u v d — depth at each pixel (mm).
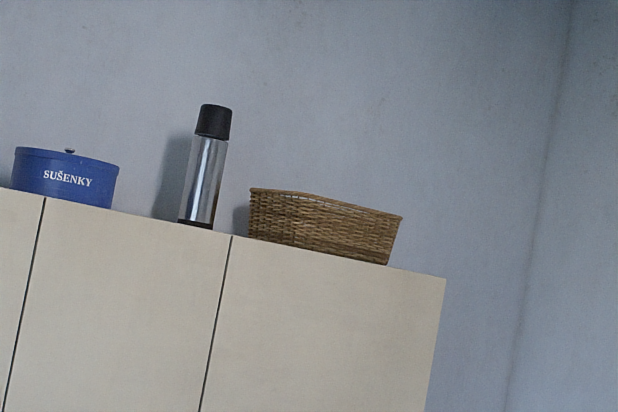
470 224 3076
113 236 2079
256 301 2278
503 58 3119
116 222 2081
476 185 3082
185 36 2514
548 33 3223
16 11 2277
